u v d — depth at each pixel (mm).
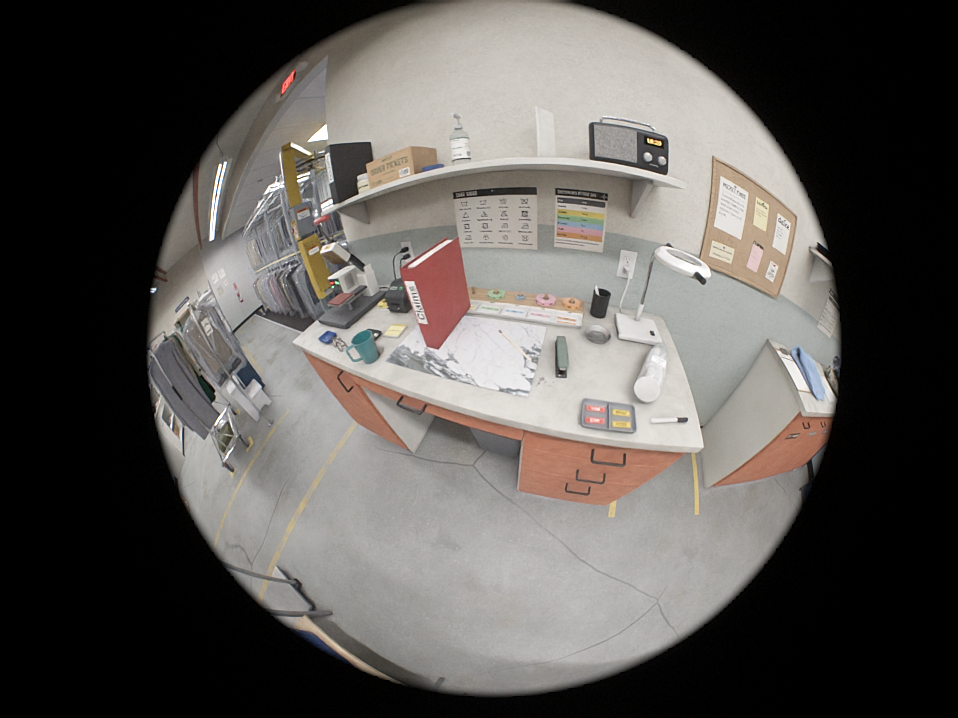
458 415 641
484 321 841
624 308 866
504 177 699
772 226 273
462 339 766
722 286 591
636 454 492
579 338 732
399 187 730
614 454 522
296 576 432
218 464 801
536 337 747
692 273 331
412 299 608
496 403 560
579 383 585
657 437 421
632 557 664
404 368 679
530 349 703
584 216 700
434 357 705
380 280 1259
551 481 796
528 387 588
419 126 604
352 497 1040
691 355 854
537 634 402
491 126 564
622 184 566
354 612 396
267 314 3772
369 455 1299
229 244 2592
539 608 543
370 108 534
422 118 575
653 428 442
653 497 912
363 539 829
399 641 306
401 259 1023
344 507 973
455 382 623
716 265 554
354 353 756
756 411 565
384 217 959
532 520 968
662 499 881
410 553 810
